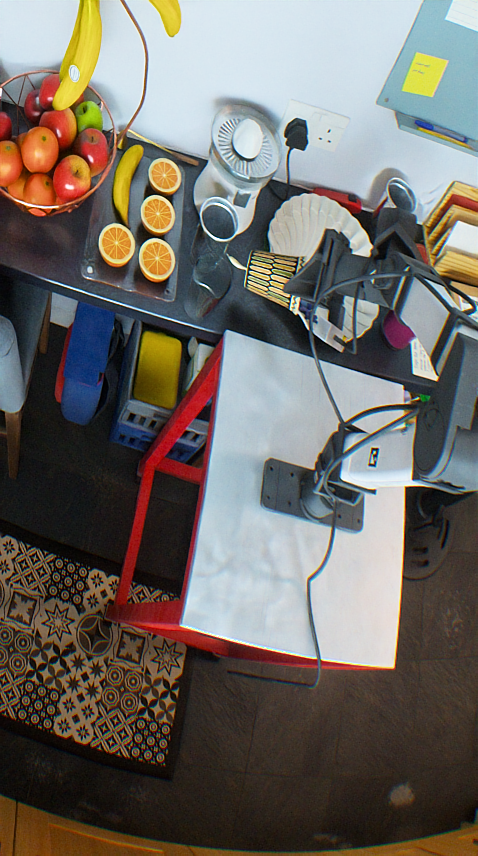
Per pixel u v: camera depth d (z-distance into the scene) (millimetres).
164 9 771
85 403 1464
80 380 1386
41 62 1121
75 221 1041
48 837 748
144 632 1258
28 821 807
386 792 811
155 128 1121
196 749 1041
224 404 775
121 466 1559
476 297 817
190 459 1552
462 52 712
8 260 996
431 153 869
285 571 614
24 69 1151
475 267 848
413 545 1234
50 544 1428
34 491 1527
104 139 983
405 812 744
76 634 1269
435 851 502
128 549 1242
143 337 1535
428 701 941
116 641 1250
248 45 907
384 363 817
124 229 976
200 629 586
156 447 1260
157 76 1032
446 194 899
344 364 828
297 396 768
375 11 759
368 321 841
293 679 1110
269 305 912
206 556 644
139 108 925
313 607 576
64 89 862
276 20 852
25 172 1009
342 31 809
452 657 996
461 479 345
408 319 518
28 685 1190
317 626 558
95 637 1262
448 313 439
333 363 833
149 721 1106
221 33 914
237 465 716
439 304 461
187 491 1494
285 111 955
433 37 726
